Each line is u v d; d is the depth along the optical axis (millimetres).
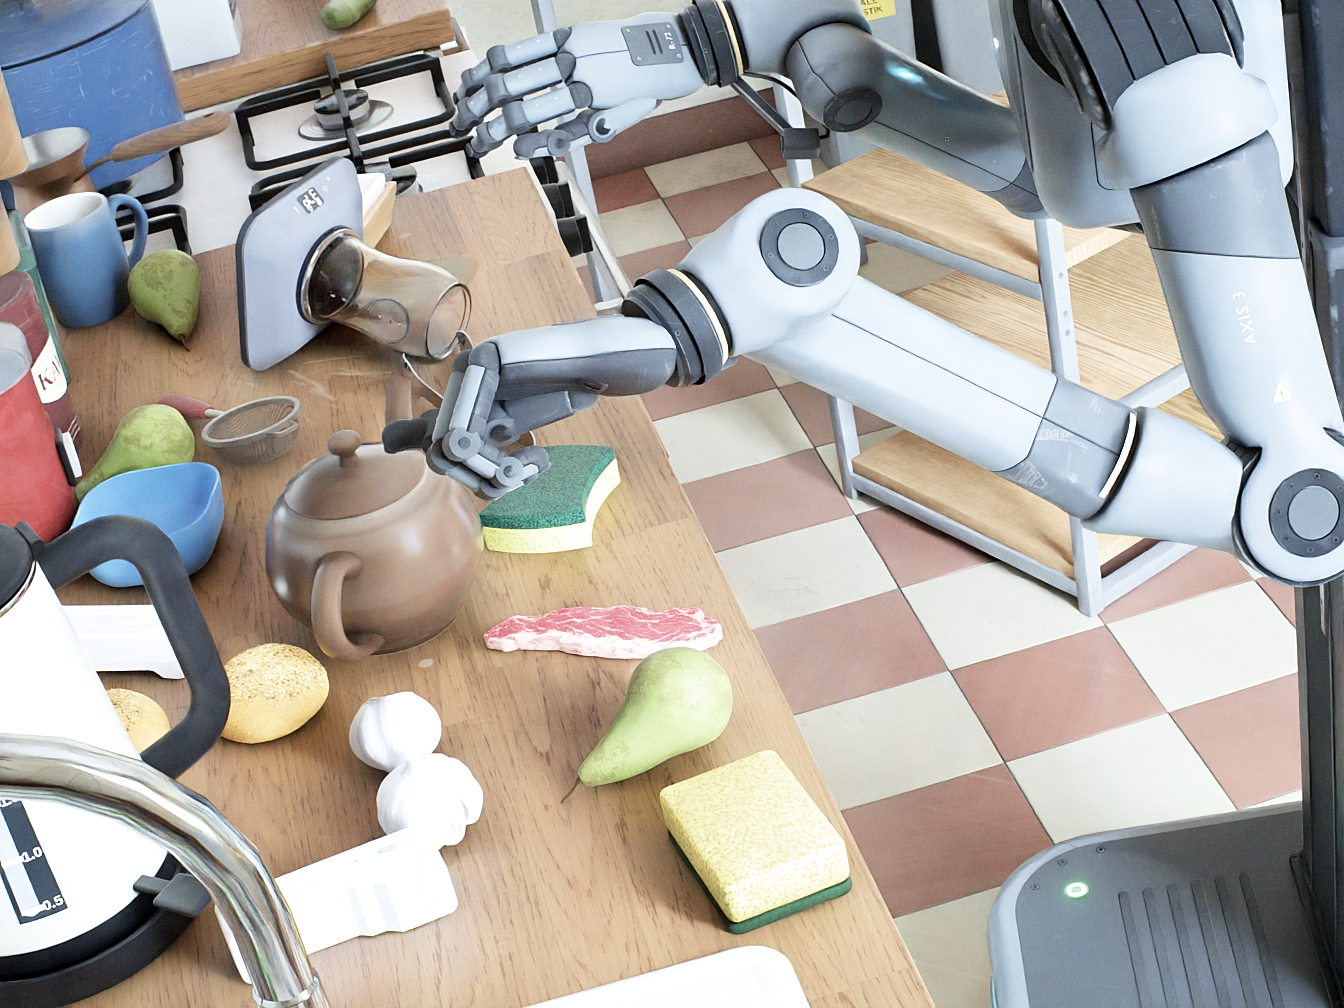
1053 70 1406
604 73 1618
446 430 1236
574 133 1623
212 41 2503
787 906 1163
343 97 2354
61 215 1969
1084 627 2890
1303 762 1991
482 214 2002
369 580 1386
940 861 2563
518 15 4218
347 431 1415
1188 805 2563
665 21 1654
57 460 1578
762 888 1151
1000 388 1352
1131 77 1304
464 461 1221
